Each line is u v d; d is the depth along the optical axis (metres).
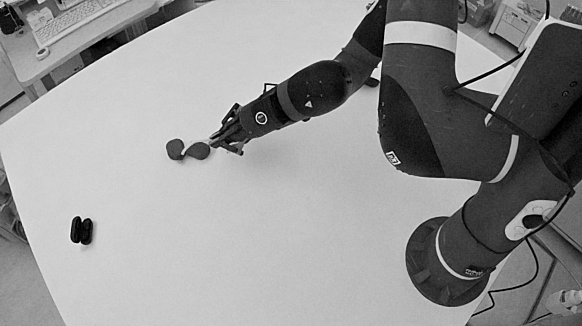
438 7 0.399
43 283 1.362
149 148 0.834
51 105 0.918
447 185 0.802
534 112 0.333
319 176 0.805
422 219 0.750
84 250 0.674
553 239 1.583
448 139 0.419
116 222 0.718
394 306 0.640
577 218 1.414
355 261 0.693
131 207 0.741
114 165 0.802
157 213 0.736
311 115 0.633
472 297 0.637
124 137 0.852
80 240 0.669
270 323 0.618
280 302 0.642
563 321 0.840
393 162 0.475
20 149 0.820
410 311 0.634
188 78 0.979
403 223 0.744
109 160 0.810
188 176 0.793
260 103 0.630
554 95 0.306
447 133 0.417
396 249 0.709
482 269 0.541
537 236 1.589
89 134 0.855
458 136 0.417
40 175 0.775
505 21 2.441
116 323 0.593
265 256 0.694
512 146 0.412
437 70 0.414
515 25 2.384
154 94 0.941
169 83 0.967
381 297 0.651
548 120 0.339
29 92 1.218
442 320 0.621
